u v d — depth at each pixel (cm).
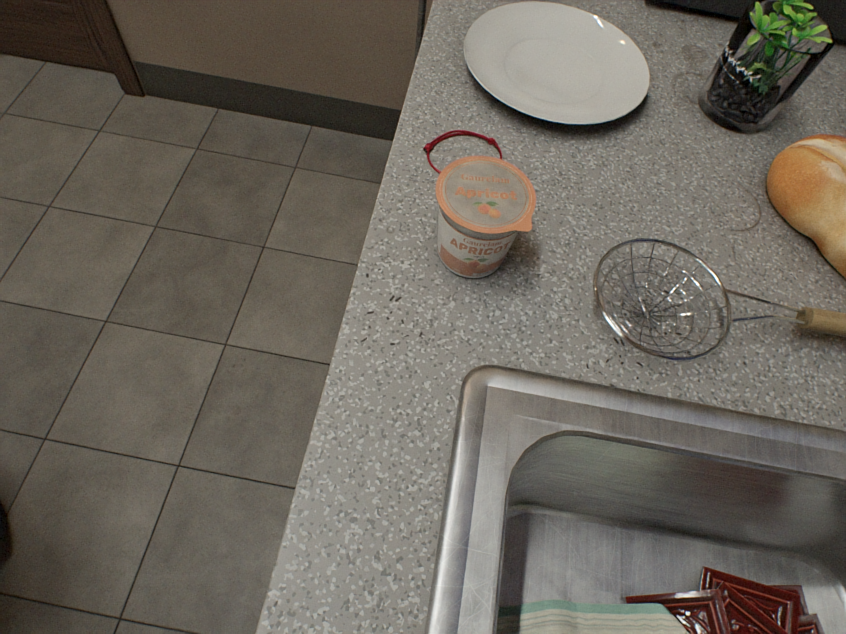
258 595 107.7
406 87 153.5
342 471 33.8
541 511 50.4
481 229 35.4
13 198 147.5
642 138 51.3
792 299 43.8
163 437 120.7
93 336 130.5
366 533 32.2
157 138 162.8
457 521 32.6
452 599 30.6
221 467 118.9
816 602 48.8
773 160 48.6
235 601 106.8
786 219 47.3
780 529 46.0
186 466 118.4
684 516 46.9
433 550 32.1
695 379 39.3
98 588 105.5
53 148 157.2
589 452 38.6
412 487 33.7
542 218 45.3
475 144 48.7
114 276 138.9
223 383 128.1
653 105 53.8
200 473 117.8
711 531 49.2
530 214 36.5
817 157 44.4
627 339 37.0
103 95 169.3
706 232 46.3
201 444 120.9
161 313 135.3
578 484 44.3
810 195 44.4
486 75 51.1
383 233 42.9
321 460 34.0
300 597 30.2
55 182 151.4
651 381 38.9
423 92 51.4
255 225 150.8
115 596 105.1
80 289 136.2
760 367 40.4
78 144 158.8
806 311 39.8
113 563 107.8
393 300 40.1
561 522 50.1
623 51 55.1
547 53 55.3
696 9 63.2
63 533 109.5
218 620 104.9
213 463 119.1
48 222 144.9
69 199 149.1
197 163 159.6
